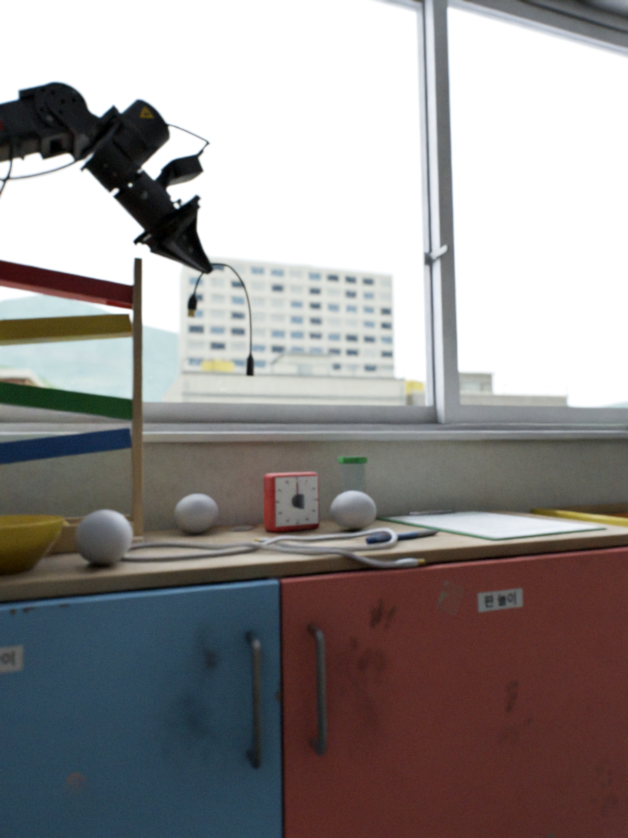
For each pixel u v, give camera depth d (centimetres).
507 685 76.2
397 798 70.0
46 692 58.0
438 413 140.2
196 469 104.9
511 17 152.9
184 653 62.7
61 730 58.2
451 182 142.5
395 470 118.4
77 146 71.6
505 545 79.8
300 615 67.3
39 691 57.8
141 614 61.4
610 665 82.1
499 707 75.6
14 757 56.7
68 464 97.7
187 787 62.0
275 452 110.0
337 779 67.6
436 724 72.4
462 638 74.3
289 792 65.6
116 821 59.4
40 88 68.3
